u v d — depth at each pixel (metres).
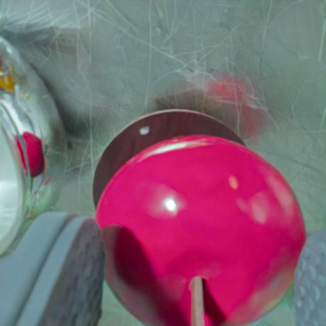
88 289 0.063
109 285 0.087
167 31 0.131
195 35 0.130
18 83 0.111
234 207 0.071
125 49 0.138
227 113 0.141
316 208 0.153
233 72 0.133
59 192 0.138
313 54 0.124
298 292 0.076
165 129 0.118
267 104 0.136
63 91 0.152
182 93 0.141
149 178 0.077
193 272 0.075
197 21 0.127
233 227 0.071
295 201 0.081
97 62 0.143
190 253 0.071
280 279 0.080
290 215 0.077
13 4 0.139
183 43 0.132
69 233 0.056
